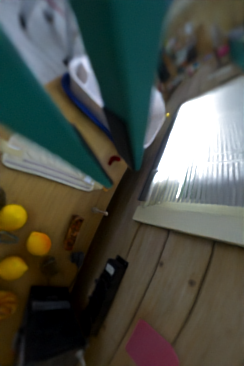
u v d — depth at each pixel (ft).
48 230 0.831
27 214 0.692
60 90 0.637
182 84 2.813
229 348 0.272
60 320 0.553
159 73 2.076
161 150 1.216
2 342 0.441
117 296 0.897
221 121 0.768
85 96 0.685
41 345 0.329
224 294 0.427
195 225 0.667
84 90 0.605
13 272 0.508
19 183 0.619
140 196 1.088
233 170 0.551
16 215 0.527
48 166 0.742
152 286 0.739
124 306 0.797
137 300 0.755
